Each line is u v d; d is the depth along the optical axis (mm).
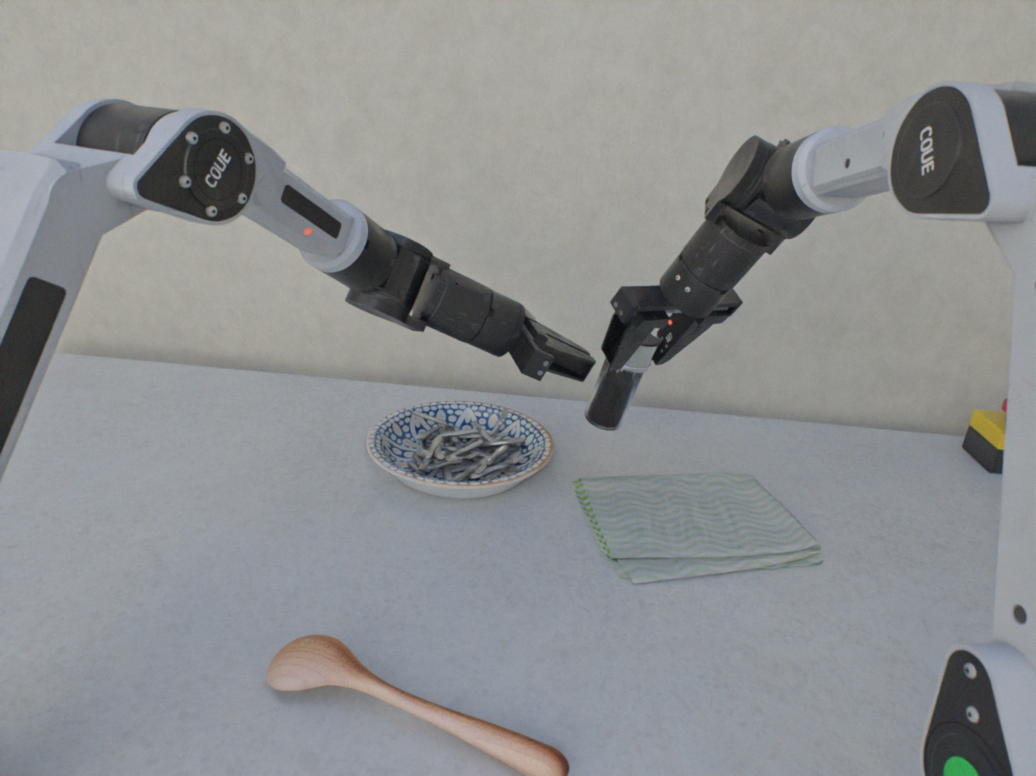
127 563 598
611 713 489
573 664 528
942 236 904
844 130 495
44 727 448
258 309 1042
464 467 758
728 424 935
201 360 1083
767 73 858
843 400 997
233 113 943
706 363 999
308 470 756
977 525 747
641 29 855
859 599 621
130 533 635
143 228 1016
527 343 660
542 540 669
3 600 548
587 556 651
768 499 740
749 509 728
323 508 692
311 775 431
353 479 745
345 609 565
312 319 1039
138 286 1049
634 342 688
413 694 492
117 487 701
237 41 910
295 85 922
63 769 423
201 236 1011
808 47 843
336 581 595
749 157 568
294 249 1003
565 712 487
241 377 966
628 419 928
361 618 557
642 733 476
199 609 554
